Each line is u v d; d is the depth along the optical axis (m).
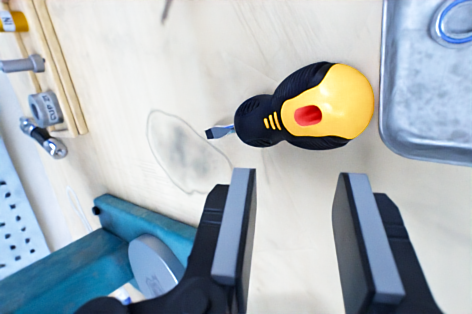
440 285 0.125
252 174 0.086
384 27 0.096
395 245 0.069
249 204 0.077
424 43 0.100
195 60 0.184
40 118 0.350
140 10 0.206
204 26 0.169
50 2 0.309
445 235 0.117
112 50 0.252
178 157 0.235
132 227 0.298
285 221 0.176
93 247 0.324
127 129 0.282
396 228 0.072
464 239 0.113
